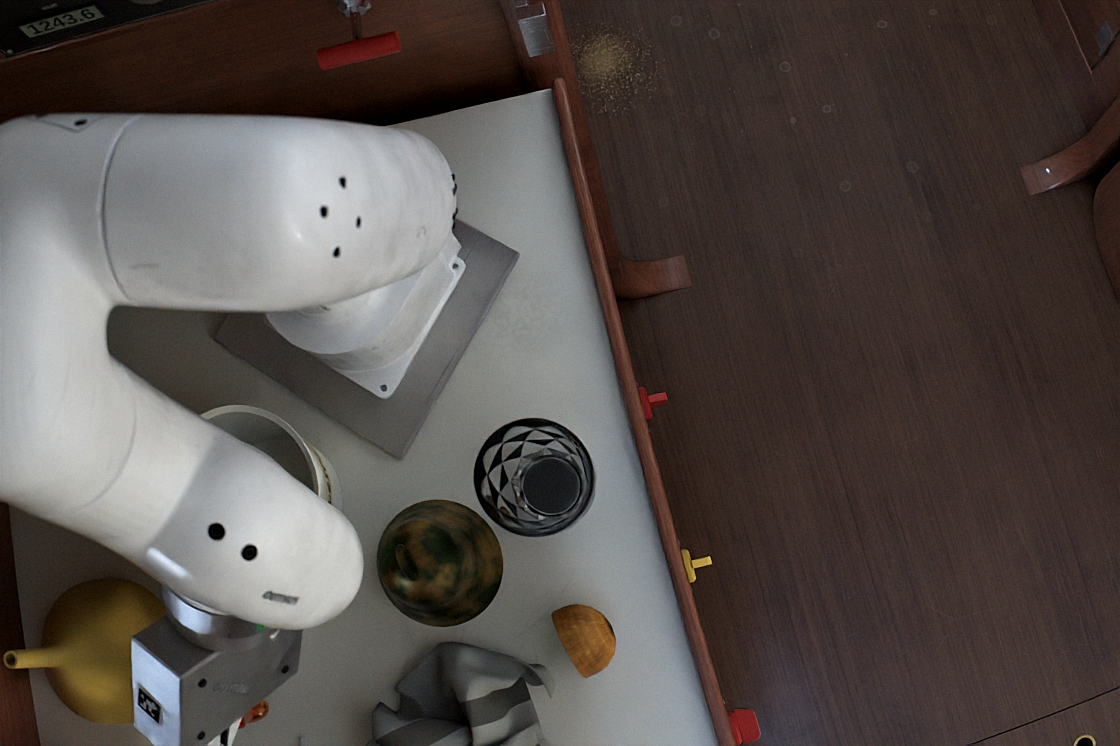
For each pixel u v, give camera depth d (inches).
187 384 30.58
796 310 66.83
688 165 70.81
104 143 14.41
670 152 71.16
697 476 62.01
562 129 34.38
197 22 28.40
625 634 28.23
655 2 76.06
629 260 66.00
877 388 64.81
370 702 26.79
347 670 27.16
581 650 26.12
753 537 60.51
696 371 64.87
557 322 32.26
